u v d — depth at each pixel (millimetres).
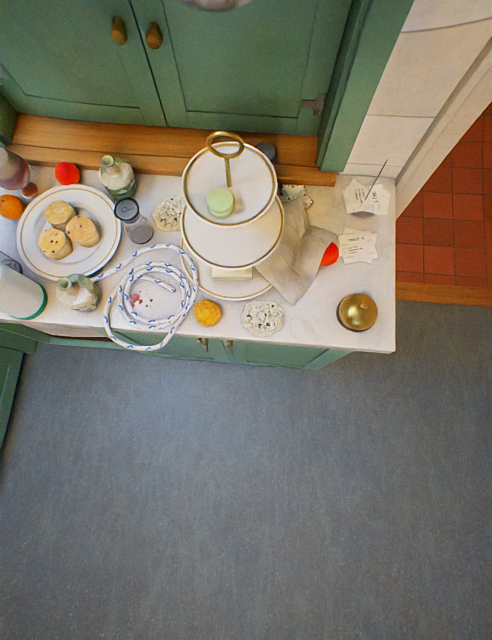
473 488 1705
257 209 620
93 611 1622
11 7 744
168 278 887
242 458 1743
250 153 642
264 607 1611
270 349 1281
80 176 950
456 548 1655
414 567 1639
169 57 760
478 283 1916
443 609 1613
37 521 1696
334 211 920
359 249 895
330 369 1828
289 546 1660
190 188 630
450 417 1773
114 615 1616
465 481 1711
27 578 1654
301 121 893
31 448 1765
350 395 1800
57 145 945
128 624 1609
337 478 1719
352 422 1773
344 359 1839
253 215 617
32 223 906
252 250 738
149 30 692
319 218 916
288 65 756
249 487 1715
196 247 741
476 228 1983
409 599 1617
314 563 1644
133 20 705
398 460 1733
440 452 1739
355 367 1829
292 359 1485
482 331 1861
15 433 1781
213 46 732
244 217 617
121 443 1764
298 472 1727
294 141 939
